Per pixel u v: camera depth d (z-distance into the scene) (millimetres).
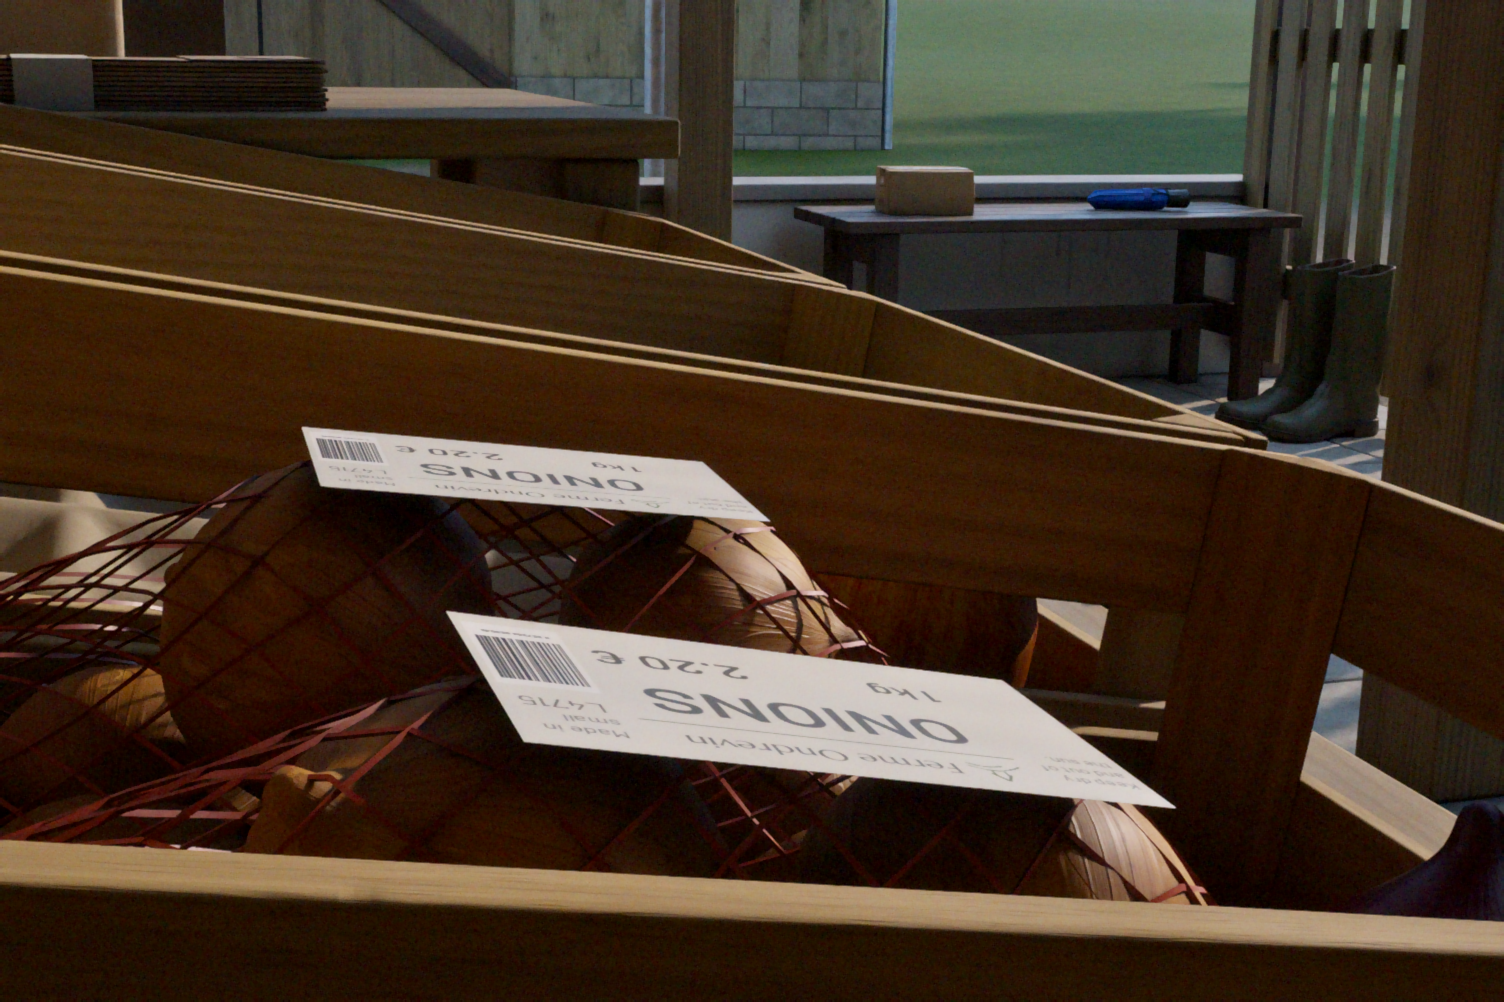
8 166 678
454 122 1044
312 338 405
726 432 437
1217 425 524
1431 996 152
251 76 1077
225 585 314
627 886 134
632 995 131
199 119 1005
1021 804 223
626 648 234
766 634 339
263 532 316
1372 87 4467
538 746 205
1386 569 453
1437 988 152
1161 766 489
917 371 717
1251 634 477
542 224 1063
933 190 4429
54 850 122
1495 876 349
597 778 204
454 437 418
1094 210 4641
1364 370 4297
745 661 240
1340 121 4591
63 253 690
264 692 309
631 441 430
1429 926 156
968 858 215
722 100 4388
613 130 1070
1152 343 5043
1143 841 229
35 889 118
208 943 122
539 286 744
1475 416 1838
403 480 322
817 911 136
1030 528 465
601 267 750
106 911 119
